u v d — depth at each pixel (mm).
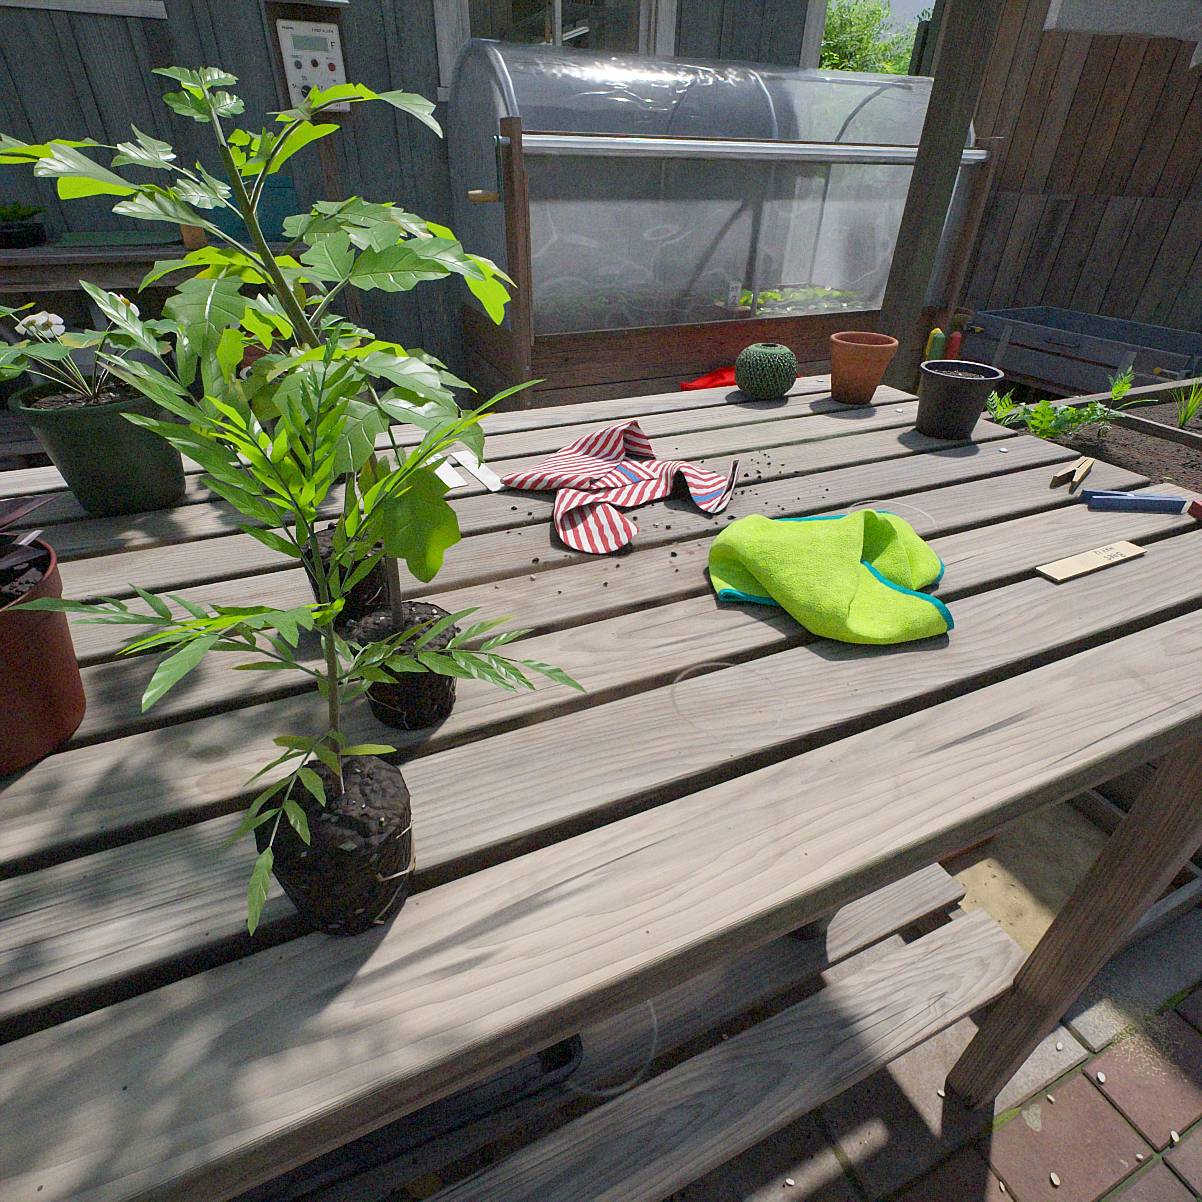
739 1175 810
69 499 536
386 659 202
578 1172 607
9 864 261
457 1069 210
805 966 768
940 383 659
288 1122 190
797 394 823
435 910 245
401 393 199
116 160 253
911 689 354
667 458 631
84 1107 193
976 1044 831
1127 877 611
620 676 359
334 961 229
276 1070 201
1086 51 2889
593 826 291
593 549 470
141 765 302
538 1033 220
